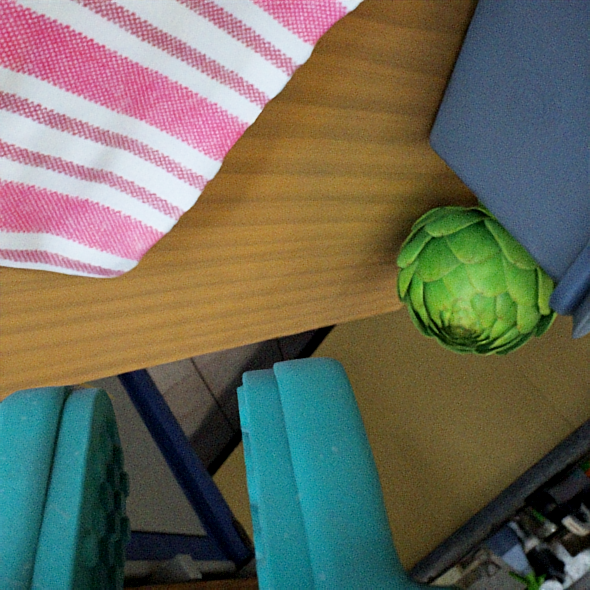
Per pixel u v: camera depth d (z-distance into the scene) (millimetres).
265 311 510
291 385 70
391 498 2106
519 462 1833
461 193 556
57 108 256
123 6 242
